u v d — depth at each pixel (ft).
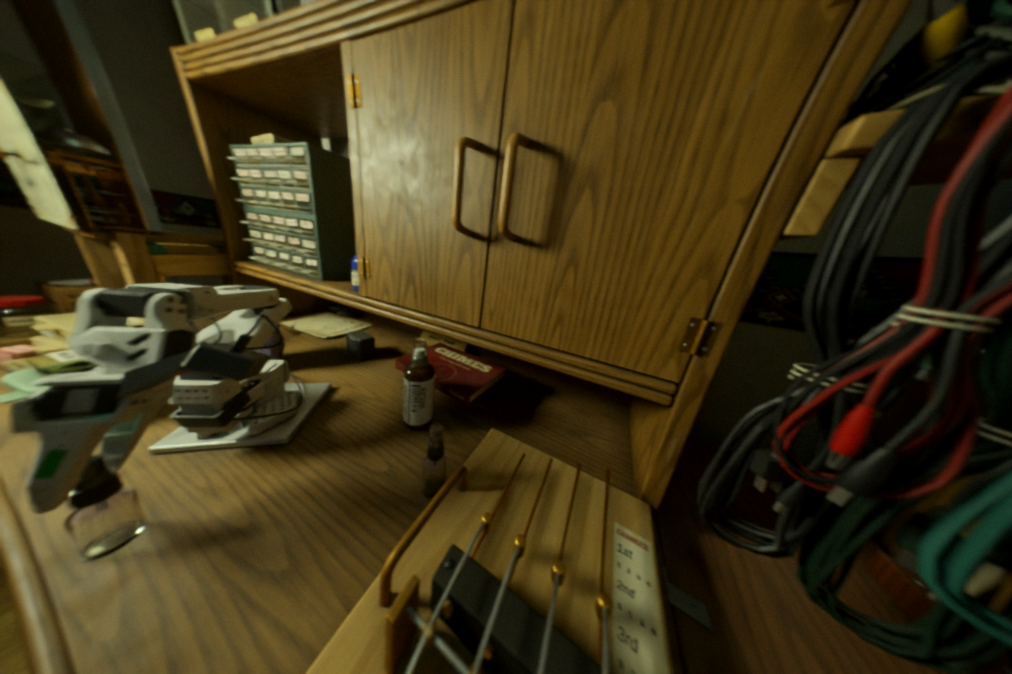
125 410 0.747
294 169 1.763
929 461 0.556
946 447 0.541
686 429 0.932
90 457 0.742
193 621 0.702
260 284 2.491
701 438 1.782
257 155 2.014
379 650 0.627
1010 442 0.580
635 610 0.742
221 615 0.710
